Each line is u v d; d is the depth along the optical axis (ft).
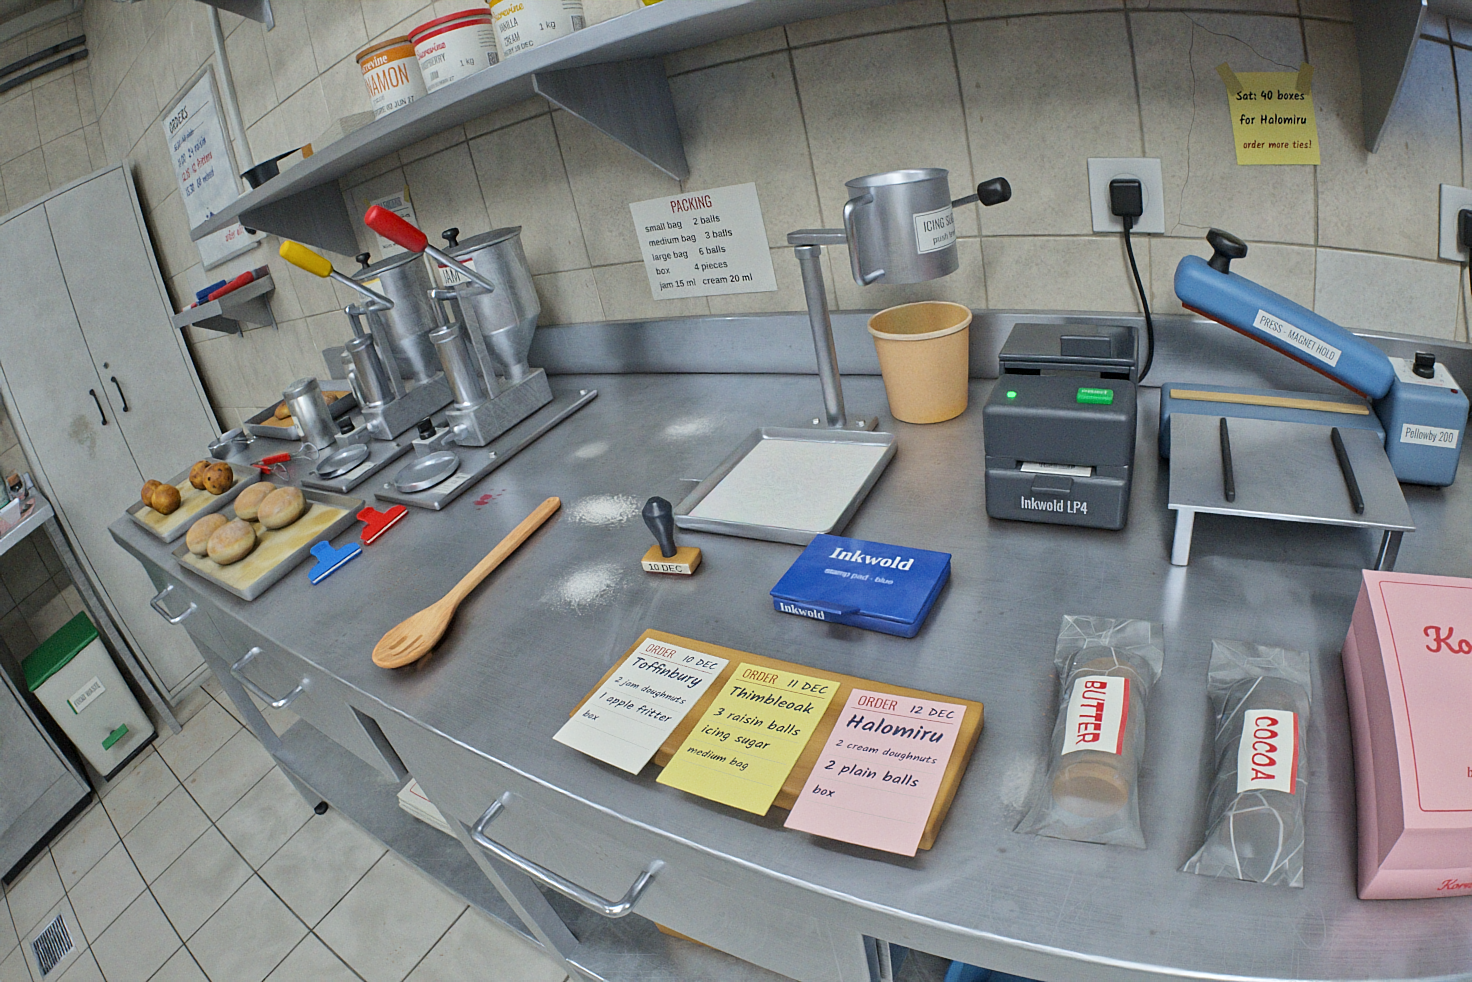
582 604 2.143
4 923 3.912
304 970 3.973
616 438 3.157
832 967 1.545
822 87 2.685
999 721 1.446
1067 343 1.945
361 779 4.607
